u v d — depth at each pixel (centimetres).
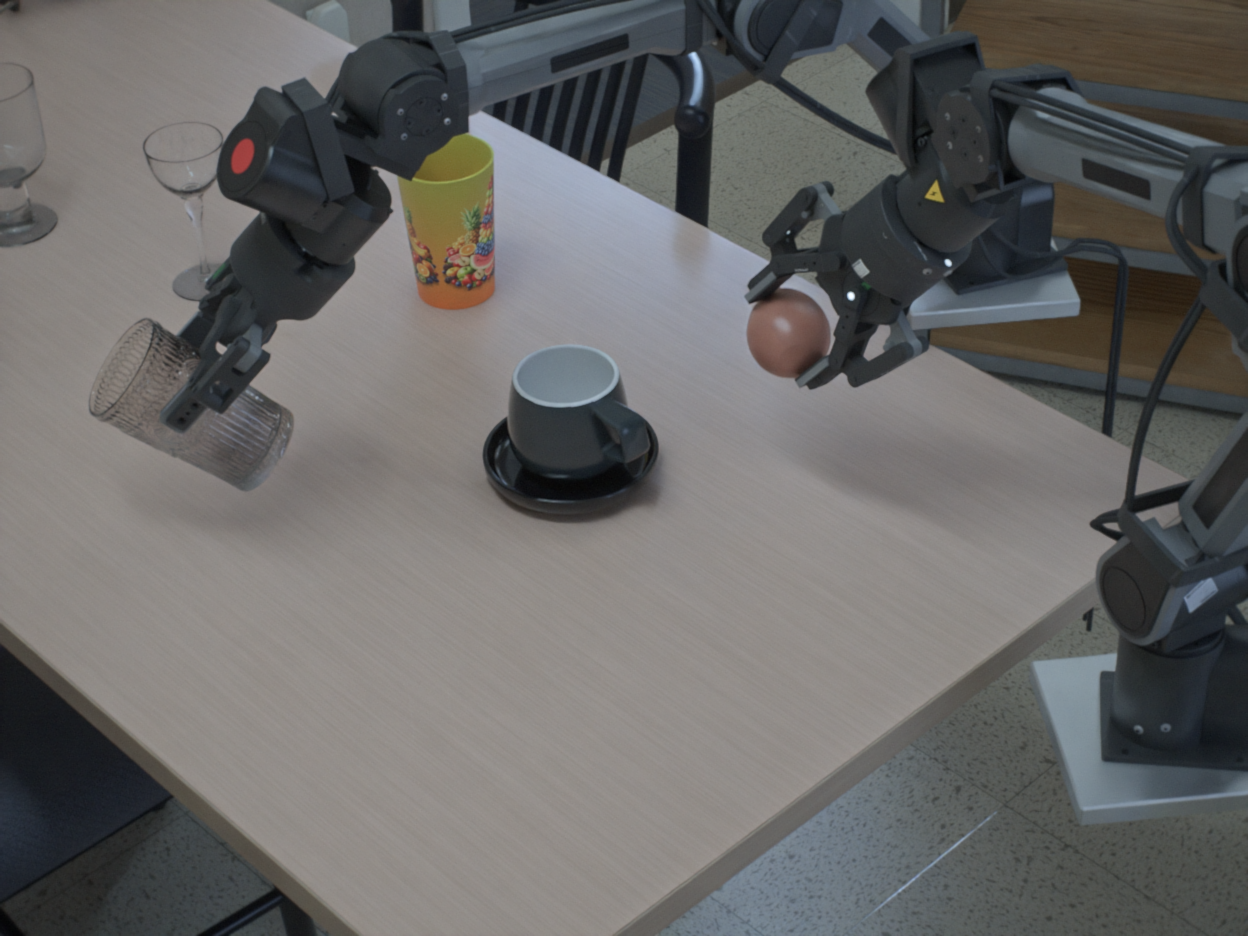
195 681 163.4
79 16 243.1
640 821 151.5
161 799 198.6
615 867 148.4
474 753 156.8
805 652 163.4
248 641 166.4
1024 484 177.0
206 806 154.6
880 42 176.6
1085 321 310.1
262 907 217.4
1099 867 244.1
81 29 240.8
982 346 308.3
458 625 166.9
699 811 151.9
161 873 248.3
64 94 230.2
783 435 182.9
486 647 165.0
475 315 197.4
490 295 199.5
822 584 168.9
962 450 180.6
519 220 208.9
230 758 157.3
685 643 164.6
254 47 236.4
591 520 175.6
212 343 164.5
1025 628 164.5
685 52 167.7
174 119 225.5
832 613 166.5
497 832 151.2
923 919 239.5
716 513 175.7
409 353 193.5
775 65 169.5
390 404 188.0
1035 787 253.3
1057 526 173.0
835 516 174.9
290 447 184.0
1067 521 173.4
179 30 239.8
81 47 237.7
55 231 210.4
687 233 206.2
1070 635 272.0
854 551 171.7
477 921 145.4
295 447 184.0
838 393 186.9
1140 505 143.1
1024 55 281.7
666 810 152.1
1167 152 130.3
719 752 156.1
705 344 192.9
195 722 160.2
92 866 249.5
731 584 169.3
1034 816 250.0
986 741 259.1
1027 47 283.3
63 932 242.4
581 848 149.8
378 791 154.4
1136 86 278.8
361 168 162.3
